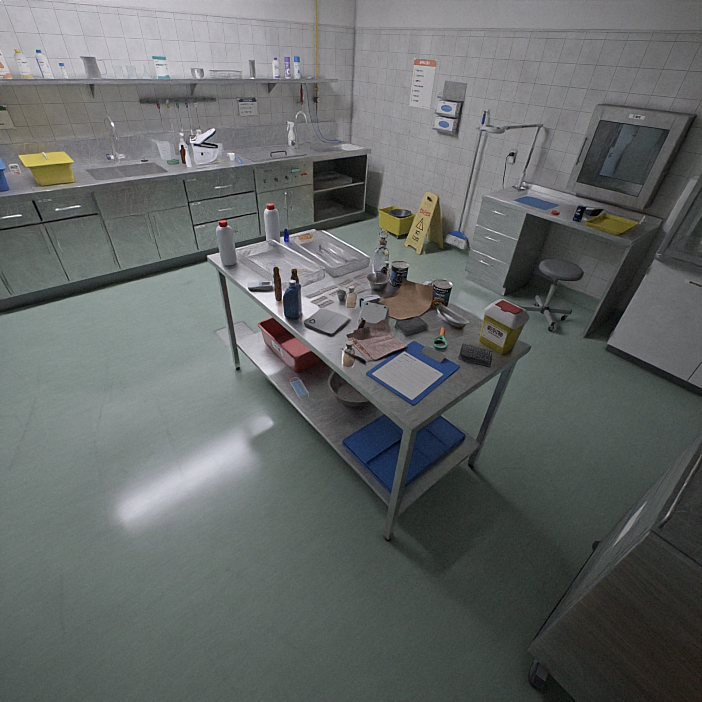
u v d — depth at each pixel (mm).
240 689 1377
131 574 1654
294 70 4137
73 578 1632
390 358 1538
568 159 3283
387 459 1870
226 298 2360
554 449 2285
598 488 2090
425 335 1679
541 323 3362
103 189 3079
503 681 1427
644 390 2733
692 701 927
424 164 4413
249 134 4262
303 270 2102
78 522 1819
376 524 1876
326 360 1540
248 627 1523
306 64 4310
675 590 857
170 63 3529
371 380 1436
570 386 2731
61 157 3039
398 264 1973
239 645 1477
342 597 1621
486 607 1616
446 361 1539
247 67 3948
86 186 2999
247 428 2306
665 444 2353
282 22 3950
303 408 2157
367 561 1739
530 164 3533
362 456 1877
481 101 3664
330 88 4629
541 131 3364
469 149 3931
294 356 2270
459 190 4190
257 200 3992
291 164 4013
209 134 3608
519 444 2303
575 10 2889
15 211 2825
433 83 3969
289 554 1748
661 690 985
